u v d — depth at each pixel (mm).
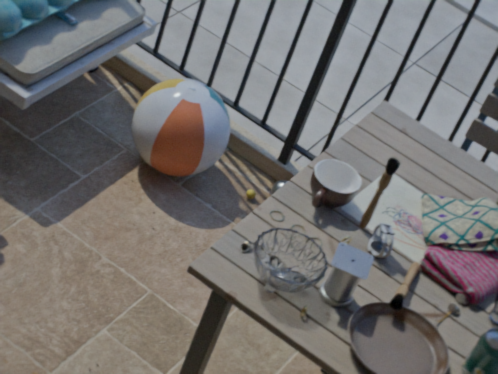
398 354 2197
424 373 2180
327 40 3336
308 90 3453
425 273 2400
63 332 2964
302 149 3589
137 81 3801
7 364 2839
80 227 3259
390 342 2214
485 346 2139
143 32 3536
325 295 2249
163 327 3075
